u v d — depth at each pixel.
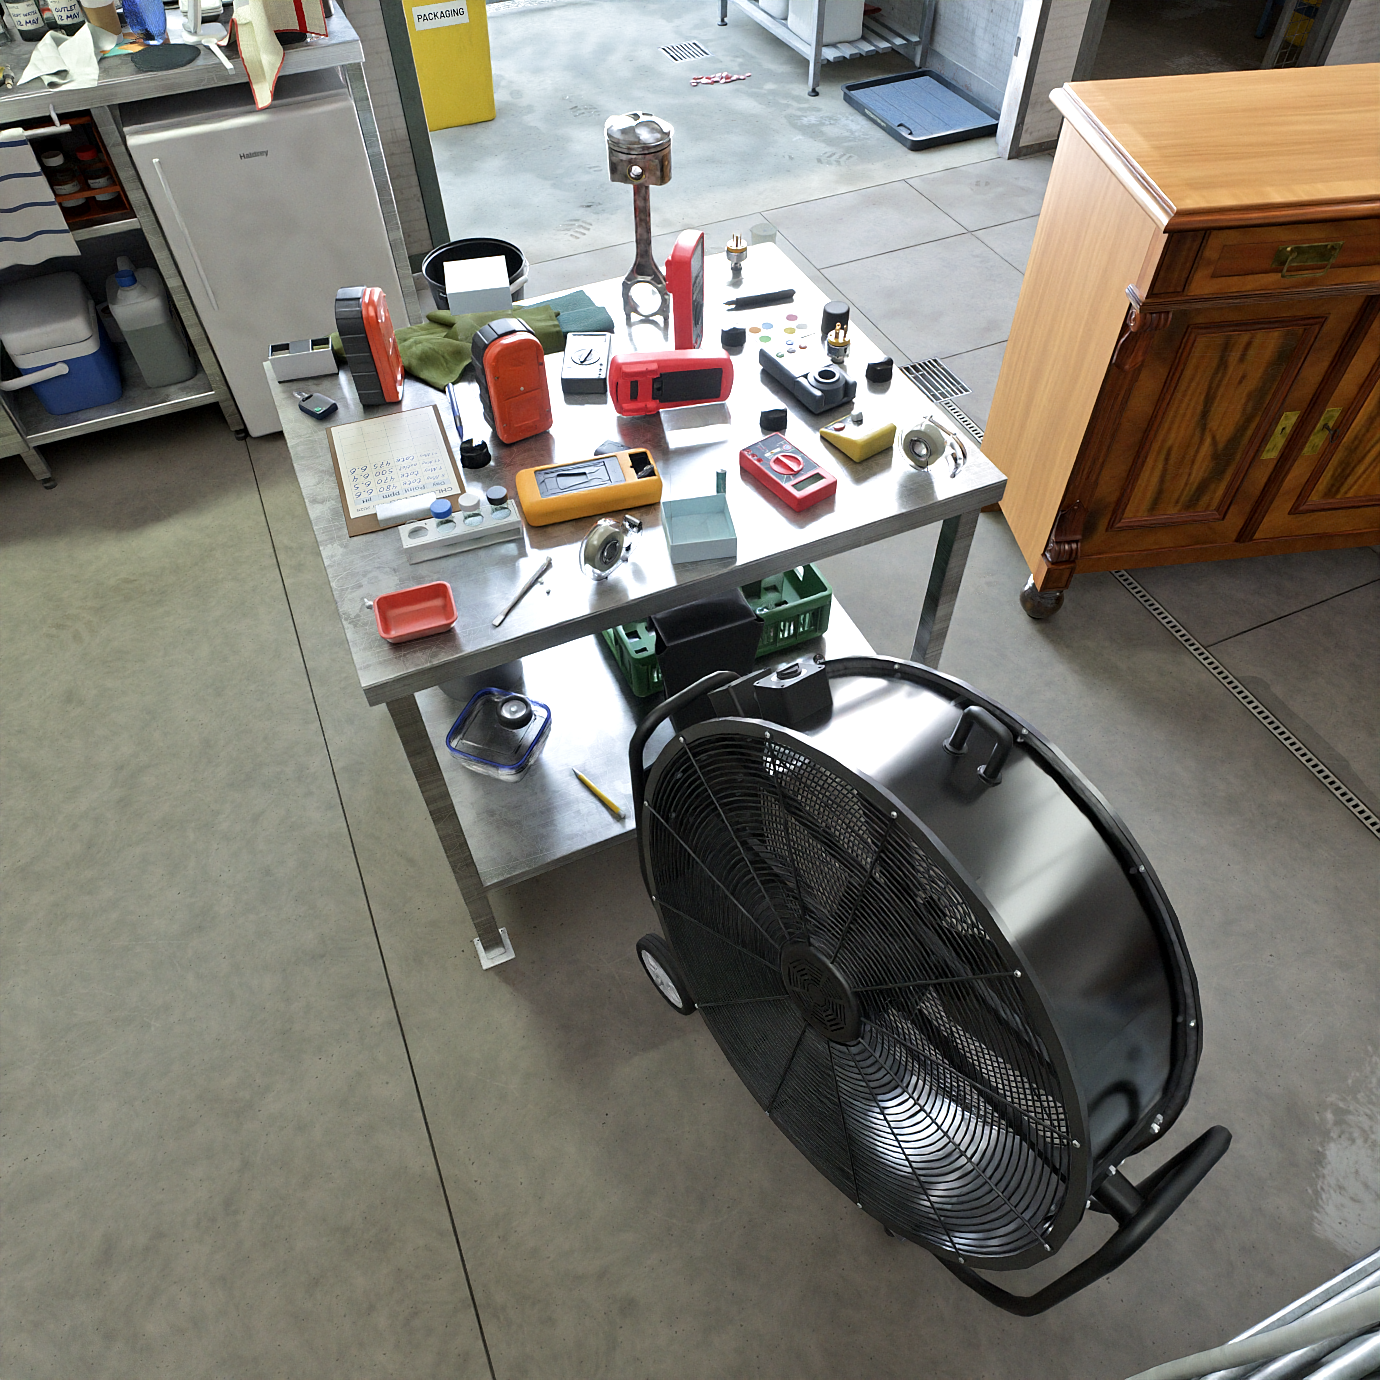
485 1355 1.437
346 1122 1.639
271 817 2.006
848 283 3.241
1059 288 1.991
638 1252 1.516
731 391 1.497
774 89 4.214
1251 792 2.012
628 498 1.344
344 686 2.216
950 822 1.006
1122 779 2.036
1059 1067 0.945
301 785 2.053
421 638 1.221
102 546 2.509
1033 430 2.175
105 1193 1.577
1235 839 1.946
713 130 3.972
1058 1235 1.044
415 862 1.938
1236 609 2.325
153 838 1.979
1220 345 1.842
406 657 1.202
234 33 2.136
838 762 1.037
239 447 2.751
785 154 3.830
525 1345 1.444
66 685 2.228
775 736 1.108
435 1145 1.615
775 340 1.611
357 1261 1.513
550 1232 1.534
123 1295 1.489
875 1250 1.513
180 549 2.499
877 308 3.146
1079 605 2.339
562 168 3.781
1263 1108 1.634
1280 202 1.560
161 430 2.803
